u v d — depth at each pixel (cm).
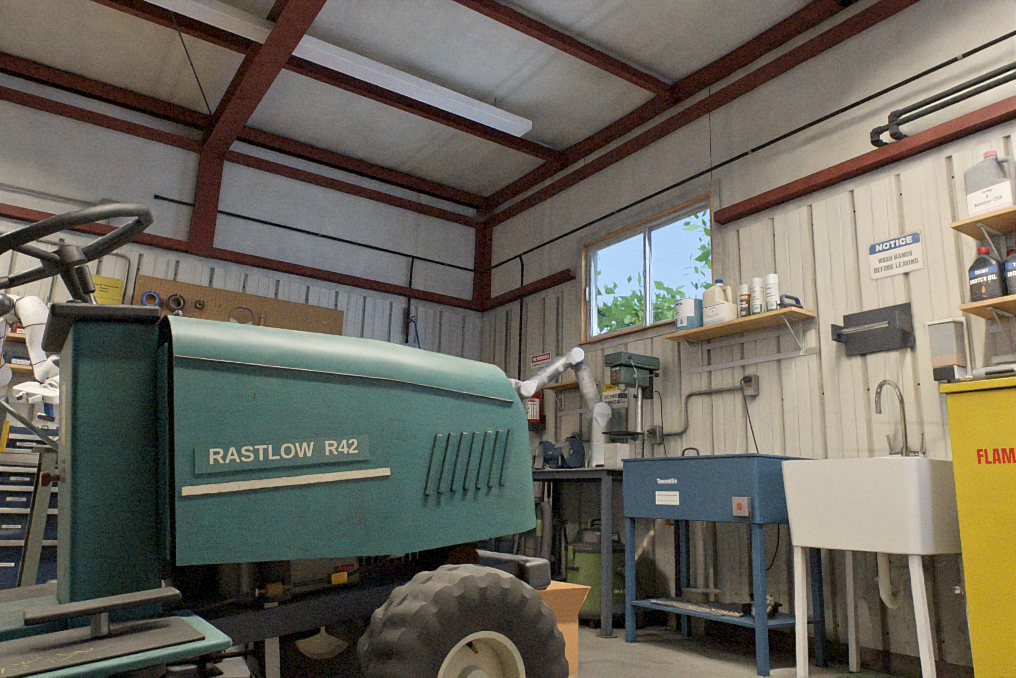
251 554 118.8
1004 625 236.6
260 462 122.0
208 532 115.7
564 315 535.3
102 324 119.9
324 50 413.6
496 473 150.0
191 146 512.1
